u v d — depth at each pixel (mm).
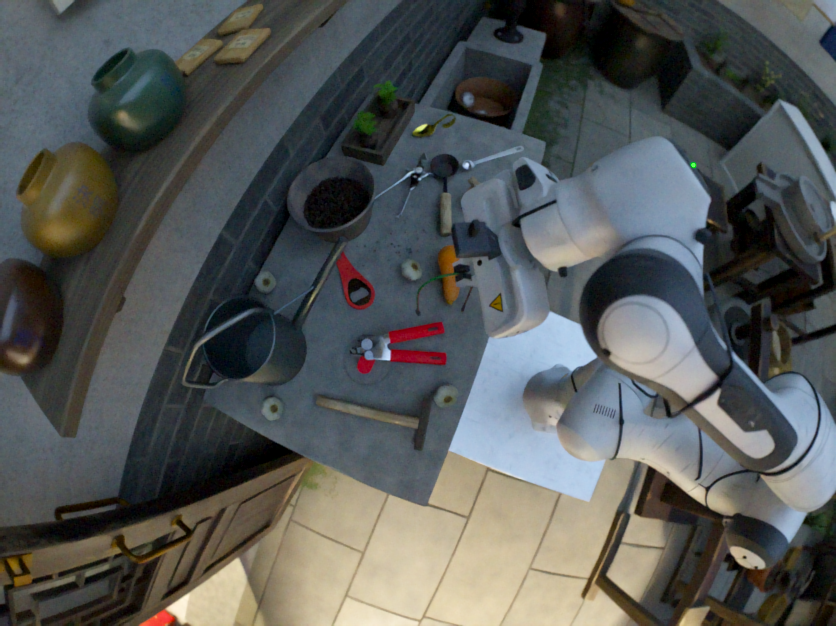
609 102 1923
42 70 142
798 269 931
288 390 661
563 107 1889
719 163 1802
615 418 430
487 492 1288
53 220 175
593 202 271
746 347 1212
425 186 793
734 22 1202
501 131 846
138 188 258
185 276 524
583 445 439
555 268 341
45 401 197
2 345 138
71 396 202
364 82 869
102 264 235
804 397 176
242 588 1135
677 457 375
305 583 1163
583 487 747
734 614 581
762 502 239
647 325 196
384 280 726
